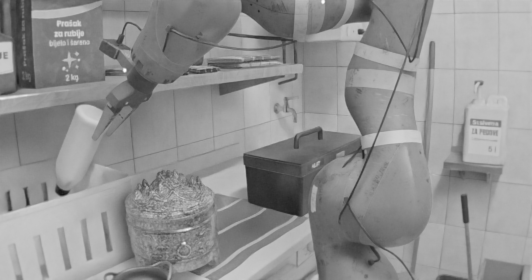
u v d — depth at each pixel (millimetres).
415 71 717
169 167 1457
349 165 712
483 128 1512
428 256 1857
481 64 1629
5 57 714
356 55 734
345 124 2079
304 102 2219
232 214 1144
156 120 1426
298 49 2167
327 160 1186
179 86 1031
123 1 1284
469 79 1669
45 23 831
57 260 720
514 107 1556
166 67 646
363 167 641
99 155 1239
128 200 813
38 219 690
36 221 686
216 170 1579
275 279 1014
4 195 903
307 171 1100
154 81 668
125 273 707
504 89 1576
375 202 648
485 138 1510
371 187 658
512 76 1549
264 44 1922
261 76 1309
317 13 668
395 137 667
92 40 944
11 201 918
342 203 681
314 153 1176
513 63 1540
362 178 674
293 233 1011
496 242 1641
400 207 634
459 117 1715
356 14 767
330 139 1344
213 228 818
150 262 763
